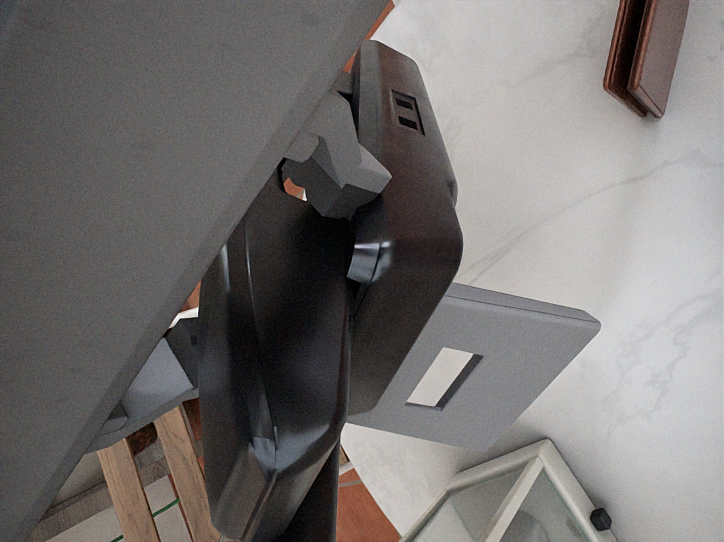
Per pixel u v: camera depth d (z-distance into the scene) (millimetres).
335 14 57
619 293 341
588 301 354
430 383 450
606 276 344
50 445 85
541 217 367
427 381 451
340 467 920
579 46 334
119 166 53
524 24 355
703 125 298
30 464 85
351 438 523
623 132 325
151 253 66
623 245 335
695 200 306
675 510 337
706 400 317
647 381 337
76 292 63
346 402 80
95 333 71
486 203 392
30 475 88
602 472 365
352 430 520
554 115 351
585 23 330
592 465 369
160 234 65
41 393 73
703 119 298
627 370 344
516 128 369
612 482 361
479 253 402
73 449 92
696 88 298
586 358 361
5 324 59
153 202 60
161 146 55
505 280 391
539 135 359
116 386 85
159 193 60
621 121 325
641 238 327
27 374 68
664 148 312
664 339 327
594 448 366
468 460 436
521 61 360
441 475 456
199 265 76
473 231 402
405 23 414
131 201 58
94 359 75
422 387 456
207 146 59
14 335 61
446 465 451
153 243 65
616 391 351
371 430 503
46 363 69
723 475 317
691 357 319
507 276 390
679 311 320
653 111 275
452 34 390
